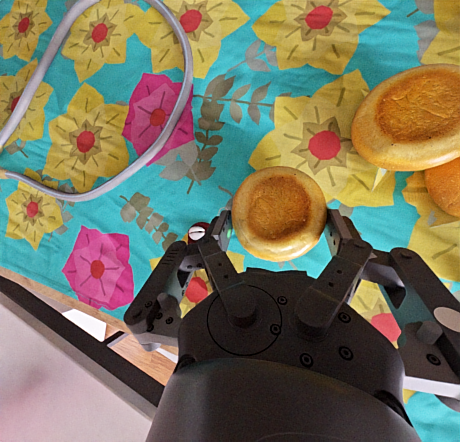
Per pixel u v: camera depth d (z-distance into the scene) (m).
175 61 0.222
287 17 0.194
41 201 0.256
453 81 0.127
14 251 0.262
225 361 0.052
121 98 0.236
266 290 0.095
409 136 0.130
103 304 0.223
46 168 0.258
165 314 0.099
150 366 1.153
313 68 0.185
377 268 0.105
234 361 0.051
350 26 0.180
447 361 0.068
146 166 0.222
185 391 0.050
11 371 0.259
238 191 0.162
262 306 0.088
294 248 0.141
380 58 0.172
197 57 0.215
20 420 0.250
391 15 0.172
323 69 0.183
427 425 0.148
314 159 0.180
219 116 0.205
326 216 0.148
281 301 0.088
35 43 0.279
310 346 0.072
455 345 0.066
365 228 0.166
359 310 0.164
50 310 0.298
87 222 0.236
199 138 0.208
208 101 0.209
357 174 0.170
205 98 0.210
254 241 0.146
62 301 0.239
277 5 0.198
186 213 0.206
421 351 0.072
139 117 0.228
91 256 0.232
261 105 0.195
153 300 0.098
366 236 0.166
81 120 0.249
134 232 0.220
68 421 0.233
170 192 0.212
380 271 0.105
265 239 0.144
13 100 0.282
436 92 0.130
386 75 0.170
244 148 0.196
